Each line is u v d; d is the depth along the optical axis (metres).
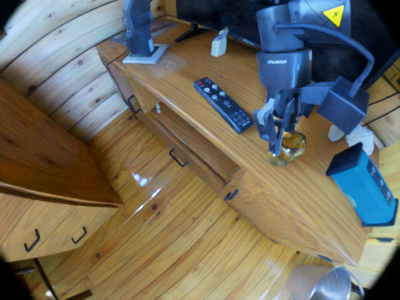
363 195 0.170
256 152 0.274
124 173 0.798
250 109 0.324
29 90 0.394
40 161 0.301
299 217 0.229
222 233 0.660
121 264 0.562
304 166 0.260
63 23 0.352
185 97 0.338
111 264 0.555
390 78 0.186
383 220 0.129
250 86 0.362
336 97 0.096
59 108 0.593
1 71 0.218
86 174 0.564
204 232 0.664
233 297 0.493
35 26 0.257
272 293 0.484
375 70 0.153
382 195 0.139
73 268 0.504
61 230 0.346
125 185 0.766
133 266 0.564
